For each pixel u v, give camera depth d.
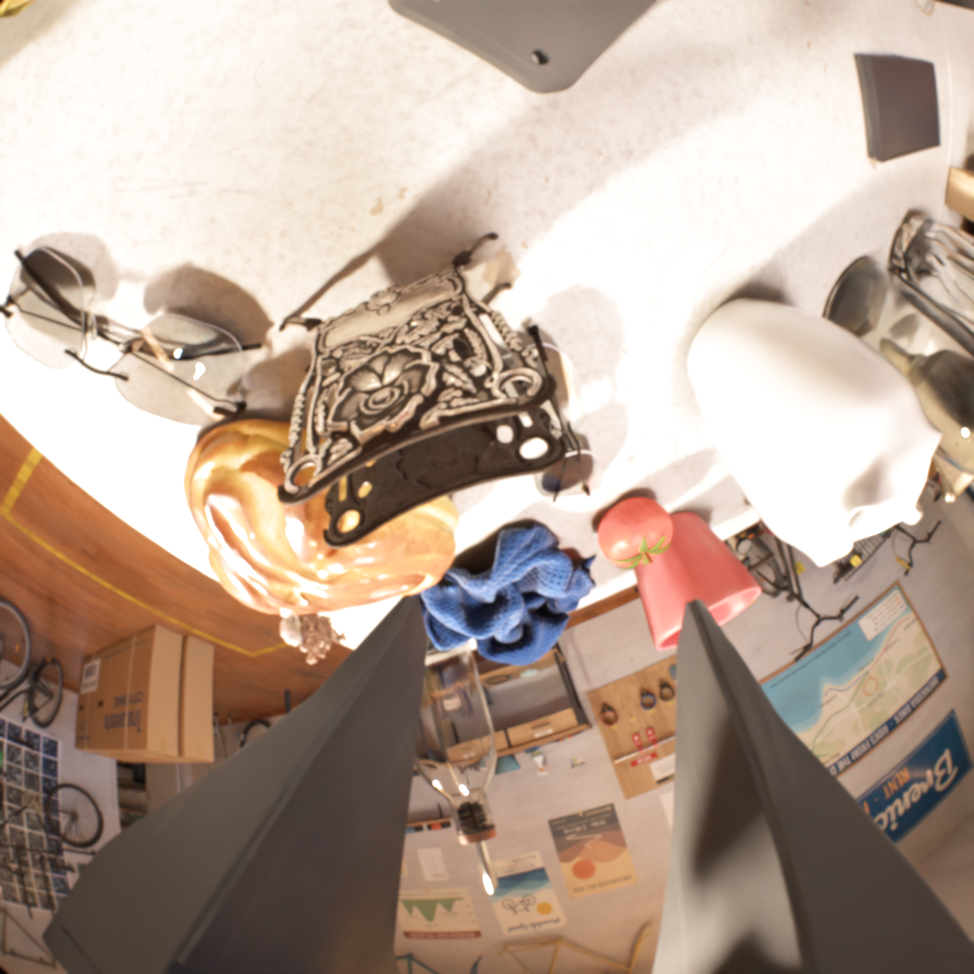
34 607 1.293
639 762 2.306
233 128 0.076
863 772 1.565
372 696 0.053
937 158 0.096
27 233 0.056
